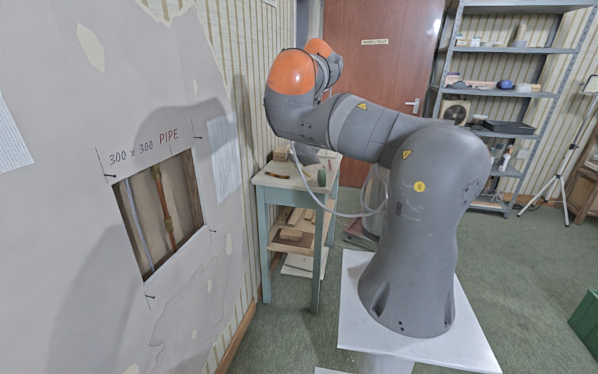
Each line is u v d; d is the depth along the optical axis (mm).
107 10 512
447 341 583
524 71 2415
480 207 2605
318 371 1260
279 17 1394
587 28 1879
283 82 636
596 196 2381
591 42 2229
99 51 506
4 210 399
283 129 704
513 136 2276
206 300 1020
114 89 546
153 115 654
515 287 1790
